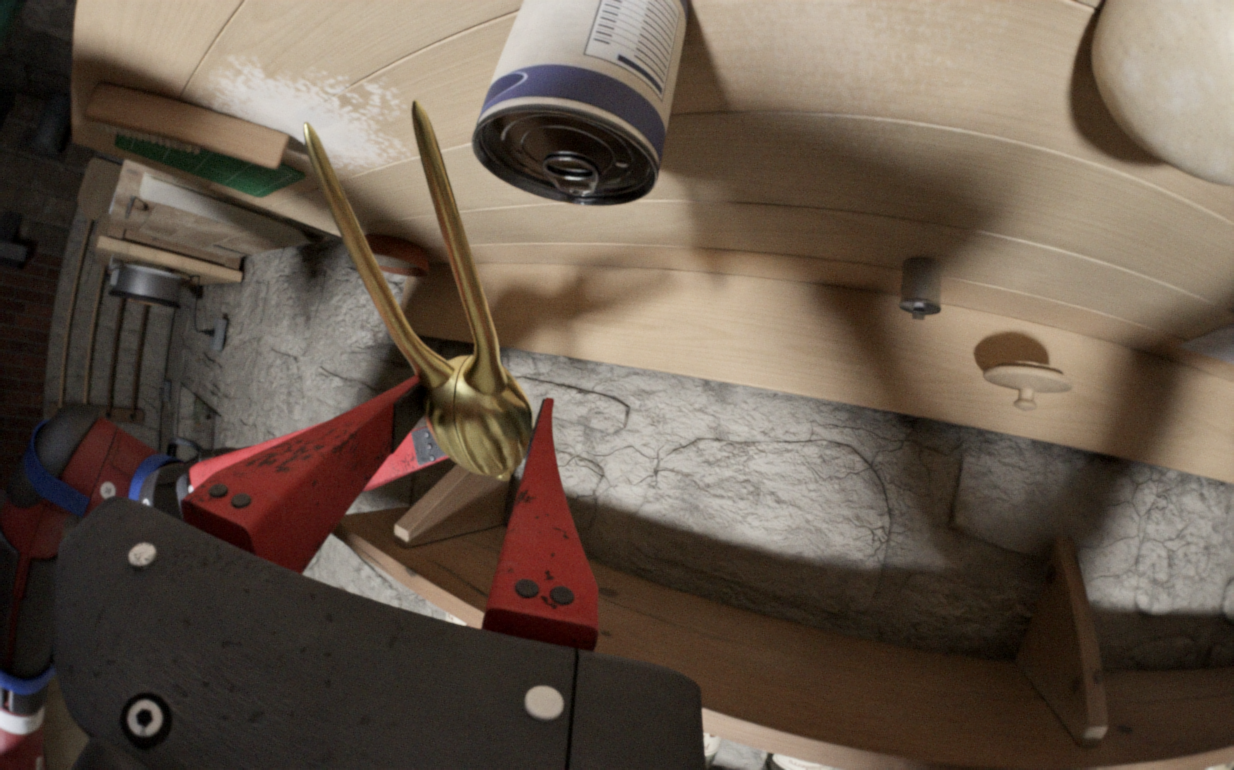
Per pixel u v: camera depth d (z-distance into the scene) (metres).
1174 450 0.276
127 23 0.110
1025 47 0.105
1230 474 0.212
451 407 0.151
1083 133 0.127
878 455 0.504
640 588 0.558
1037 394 0.385
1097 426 0.342
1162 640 0.259
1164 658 0.246
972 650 0.412
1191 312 0.187
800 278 0.512
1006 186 0.205
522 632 0.074
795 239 0.405
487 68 0.228
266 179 0.412
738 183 0.327
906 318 0.463
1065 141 0.141
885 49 0.149
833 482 0.518
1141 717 0.177
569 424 0.691
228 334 1.400
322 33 0.183
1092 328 0.333
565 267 0.667
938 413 0.440
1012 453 0.420
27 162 0.797
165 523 0.054
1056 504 0.385
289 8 0.155
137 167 0.438
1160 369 0.295
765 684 0.359
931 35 0.128
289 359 1.093
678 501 0.601
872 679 0.367
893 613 0.472
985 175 0.206
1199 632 0.219
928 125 0.189
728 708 0.318
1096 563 0.347
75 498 0.168
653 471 0.626
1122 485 0.337
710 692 0.340
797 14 0.148
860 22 0.139
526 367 0.733
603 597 0.512
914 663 0.396
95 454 0.187
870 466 0.503
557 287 0.669
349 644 0.052
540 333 0.675
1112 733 0.179
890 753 0.248
